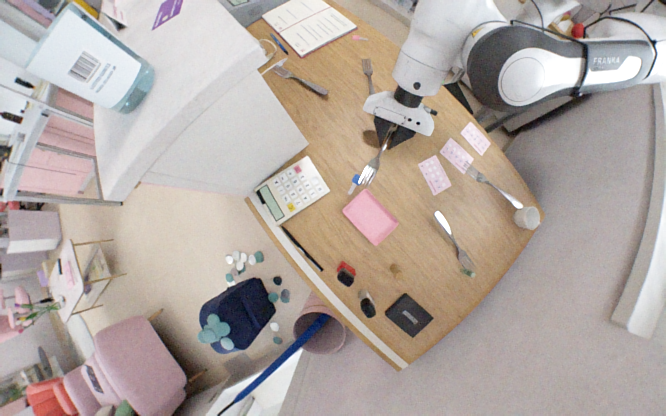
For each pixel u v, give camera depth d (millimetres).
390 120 347
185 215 1109
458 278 378
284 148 362
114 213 1075
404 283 376
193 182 228
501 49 133
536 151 793
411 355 340
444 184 418
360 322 357
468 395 210
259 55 151
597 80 112
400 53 252
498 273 379
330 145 431
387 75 471
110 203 969
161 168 164
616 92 435
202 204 1129
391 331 353
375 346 345
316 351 596
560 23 537
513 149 1077
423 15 191
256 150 295
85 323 784
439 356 343
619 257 180
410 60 238
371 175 420
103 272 828
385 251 389
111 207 1084
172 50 143
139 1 177
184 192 1141
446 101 461
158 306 952
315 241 391
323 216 401
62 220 1000
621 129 337
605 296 163
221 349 584
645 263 123
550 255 340
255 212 399
